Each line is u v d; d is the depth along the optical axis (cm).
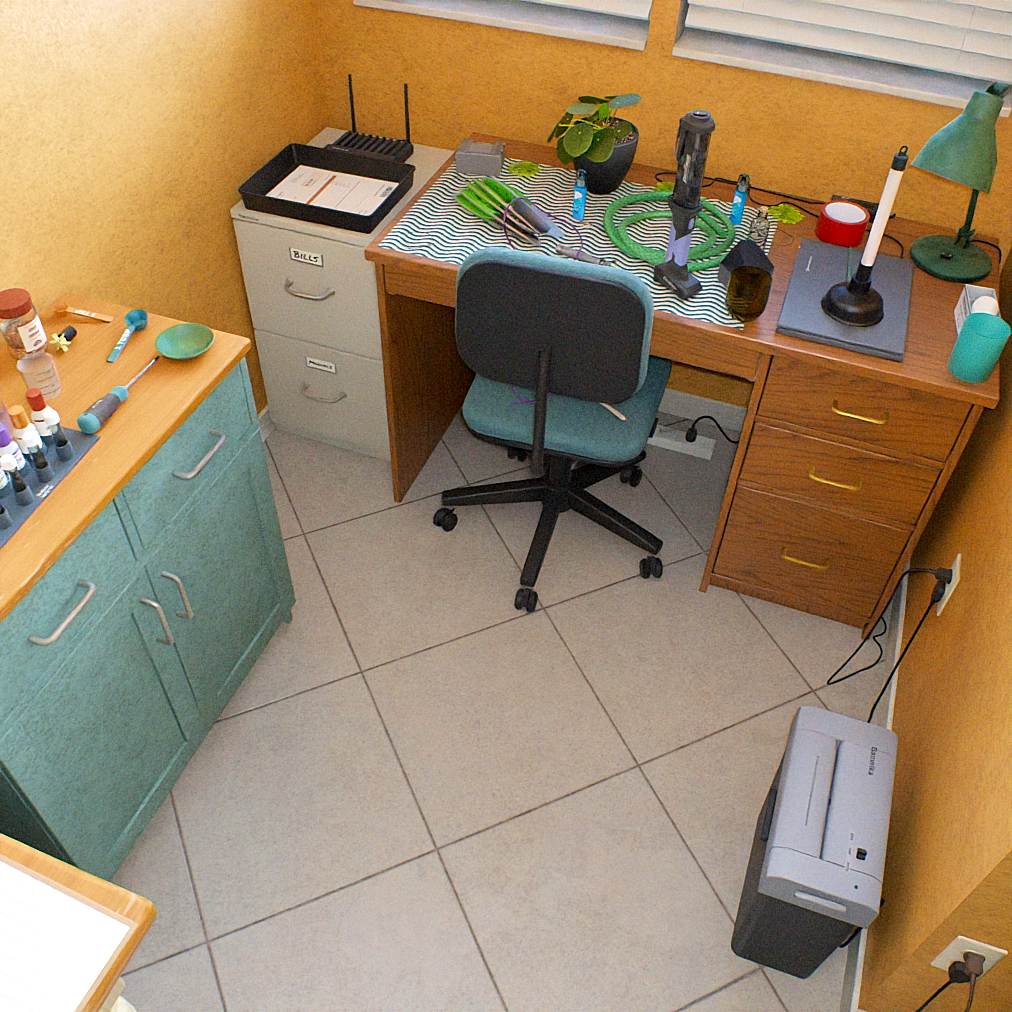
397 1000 166.2
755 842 181.5
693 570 236.9
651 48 210.7
